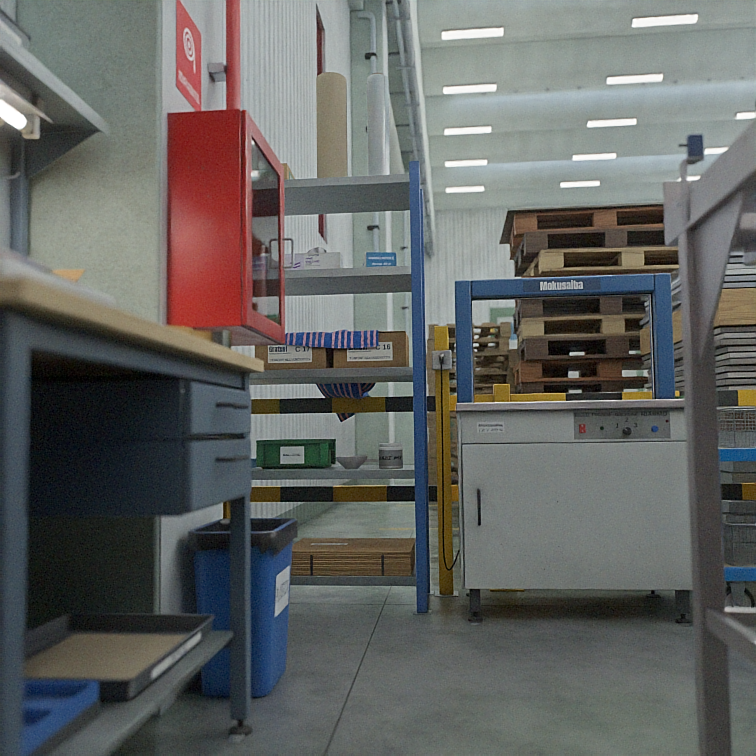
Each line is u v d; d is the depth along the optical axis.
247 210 1.926
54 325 0.929
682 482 2.607
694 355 1.504
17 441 0.831
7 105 1.642
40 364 1.511
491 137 17.515
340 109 3.100
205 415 1.412
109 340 1.077
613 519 2.623
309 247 6.012
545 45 13.429
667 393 2.826
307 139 6.036
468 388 2.903
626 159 19.137
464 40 13.350
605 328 4.896
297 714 1.826
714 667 1.464
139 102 1.917
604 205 4.904
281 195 2.323
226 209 1.924
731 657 2.223
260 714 1.829
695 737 1.657
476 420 2.704
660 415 2.640
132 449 1.339
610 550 2.618
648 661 2.197
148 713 1.238
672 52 13.360
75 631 1.720
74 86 1.938
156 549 1.845
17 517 0.828
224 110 1.940
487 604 2.938
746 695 1.910
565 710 1.826
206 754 1.606
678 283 4.030
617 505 2.625
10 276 0.802
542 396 3.227
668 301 2.846
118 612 1.842
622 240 4.897
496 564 2.654
